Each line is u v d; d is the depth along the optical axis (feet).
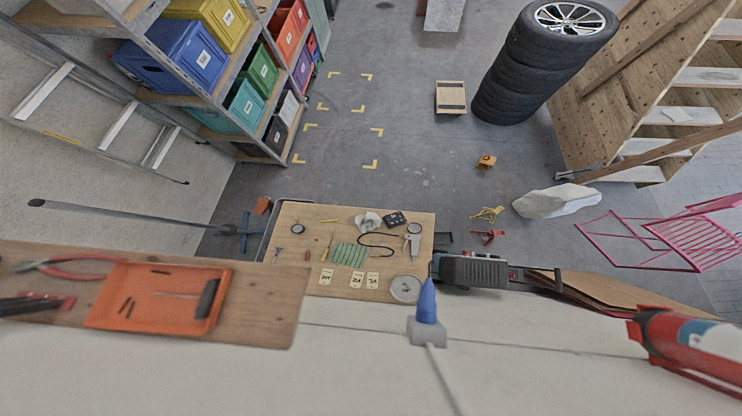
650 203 6.158
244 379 1.072
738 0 4.520
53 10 2.619
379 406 0.970
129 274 1.539
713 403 1.232
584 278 4.942
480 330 2.143
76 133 3.329
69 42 3.129
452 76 7.921
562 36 4.280
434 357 1.407
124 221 4.101
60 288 1.515
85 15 2.582
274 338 1.402
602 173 5.261
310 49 7.163
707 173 6.484
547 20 4.614
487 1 9.479
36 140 2.973
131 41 3.206
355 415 0.905
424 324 1.762
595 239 5.807
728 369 1.248
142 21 2.633
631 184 6.369
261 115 5.225
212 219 6.055
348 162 6.676
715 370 1.305
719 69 4.317
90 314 1.371
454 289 4.760
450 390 1.072
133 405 0.853
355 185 6.401
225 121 4.572
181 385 0.990
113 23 2.449
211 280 1.441
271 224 5.216
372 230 3.227
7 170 2.786
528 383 1.267
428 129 7.096
